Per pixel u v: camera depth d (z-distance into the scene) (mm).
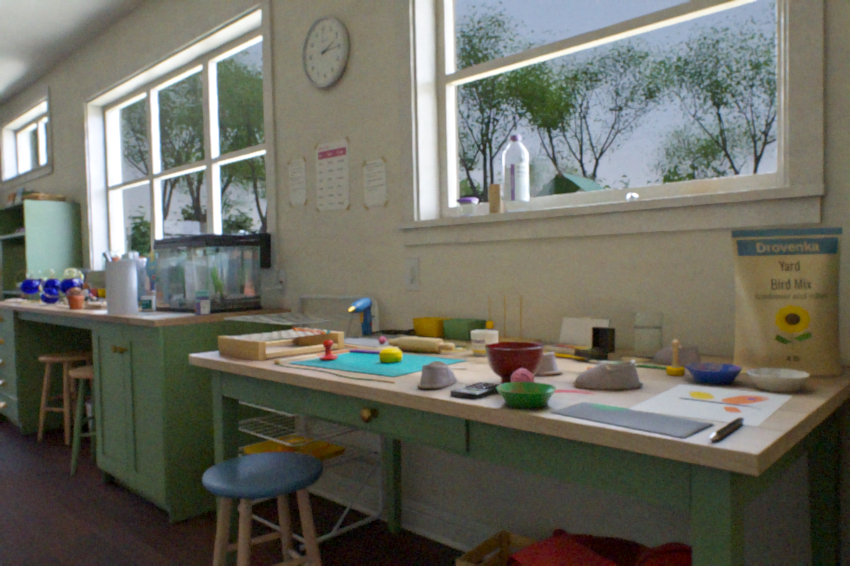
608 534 1793
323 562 2086
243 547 1533
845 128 1363
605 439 909
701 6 1666
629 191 1824
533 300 1935
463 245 2119
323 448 2401
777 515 1488
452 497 2200
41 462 3265
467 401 1102
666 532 1675
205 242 2598
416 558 2100
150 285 3585
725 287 1547
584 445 985
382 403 1298
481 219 2023
